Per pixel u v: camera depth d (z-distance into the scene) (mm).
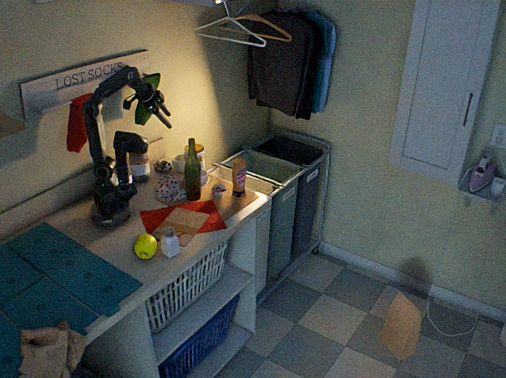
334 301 2741
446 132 2303
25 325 1129
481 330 2642
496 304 2700
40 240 1459
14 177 1439
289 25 2179
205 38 2144
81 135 1571
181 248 1552
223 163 2479
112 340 1674
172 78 2035
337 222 3005
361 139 2688
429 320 2681
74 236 1518
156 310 1646
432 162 2403
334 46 2387
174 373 1875
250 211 1810
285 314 2596
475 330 2639
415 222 2740
